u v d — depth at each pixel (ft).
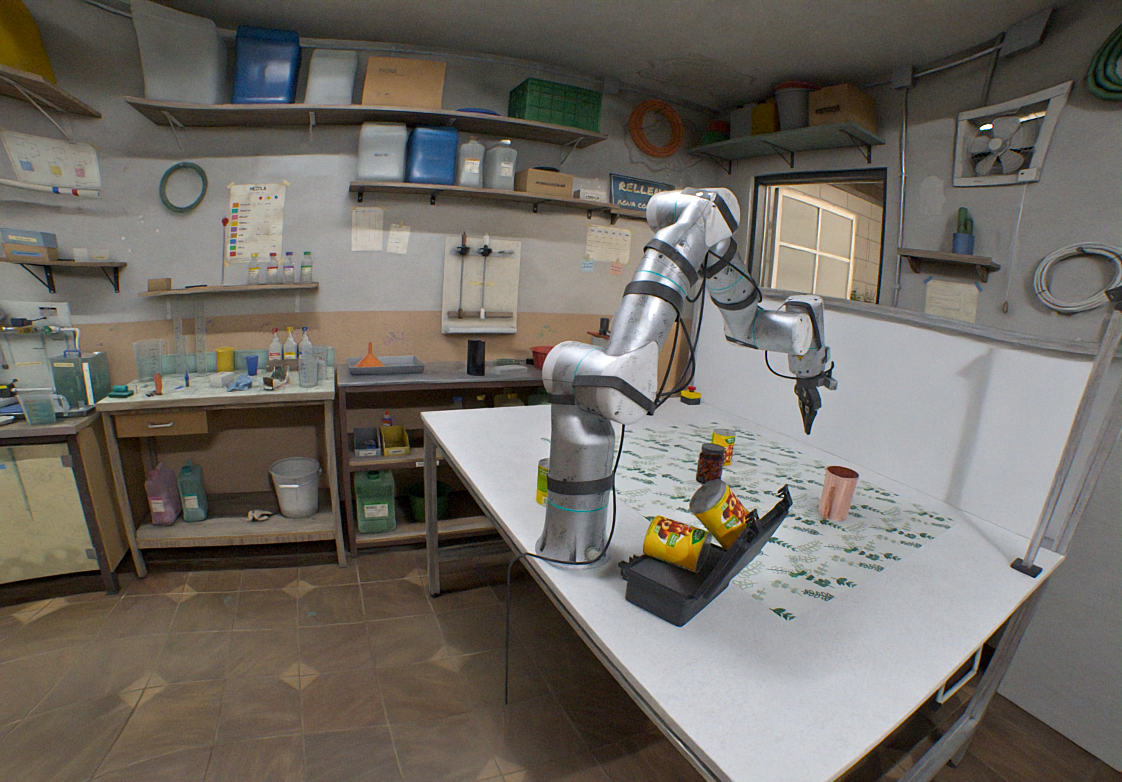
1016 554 3.367
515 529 3.733
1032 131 4.755
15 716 3.903
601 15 6.165
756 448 5.944
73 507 5.099
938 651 2.330
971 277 5.630
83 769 3.503
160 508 6.281
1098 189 4.293
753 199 9.647
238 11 5.520
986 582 2.987
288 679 4.943
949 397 4.423
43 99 5.151
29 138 5.405
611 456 3.240
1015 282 5.060
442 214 8.411
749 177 9.538
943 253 5.670
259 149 6.774
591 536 3.285
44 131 5.446
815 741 1.832
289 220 7.354
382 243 8.126
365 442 8.035
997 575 3.069
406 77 6.625
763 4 5.147
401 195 8.031
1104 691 4.185
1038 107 4.756
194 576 6.371
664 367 11.132
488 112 7.330
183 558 6.734
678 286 2.961
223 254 6.793
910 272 6.577
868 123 6.398
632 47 7.264
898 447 5.031
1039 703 4.599
